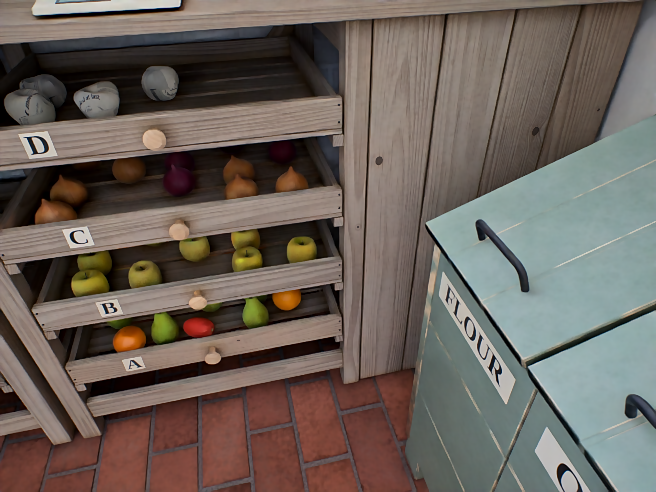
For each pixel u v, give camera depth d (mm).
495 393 579
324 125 770
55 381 978
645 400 357
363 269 998
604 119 921
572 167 616
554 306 483
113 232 799
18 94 776
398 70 748
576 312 469
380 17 669
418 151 848
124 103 898
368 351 1169
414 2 667
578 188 586
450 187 915
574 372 428
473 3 687
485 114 834
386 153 835
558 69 814
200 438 1114
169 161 983
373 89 758
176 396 1105
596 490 418
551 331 465
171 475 1040
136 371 1017
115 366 991
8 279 808
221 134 739
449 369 715
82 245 799
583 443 385
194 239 1042
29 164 700
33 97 772
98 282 921
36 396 991
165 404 1188
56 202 826
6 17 614
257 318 1074
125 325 1106
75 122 682
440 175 892
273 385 1229
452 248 595
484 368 597
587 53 808
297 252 989
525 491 543
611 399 400
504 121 852
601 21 778
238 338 1026
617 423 385
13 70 923
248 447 1094
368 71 734
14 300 836
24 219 857
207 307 1127
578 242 528
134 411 1173
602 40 800
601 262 498
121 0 615
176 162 981
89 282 911
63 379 980
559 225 556
